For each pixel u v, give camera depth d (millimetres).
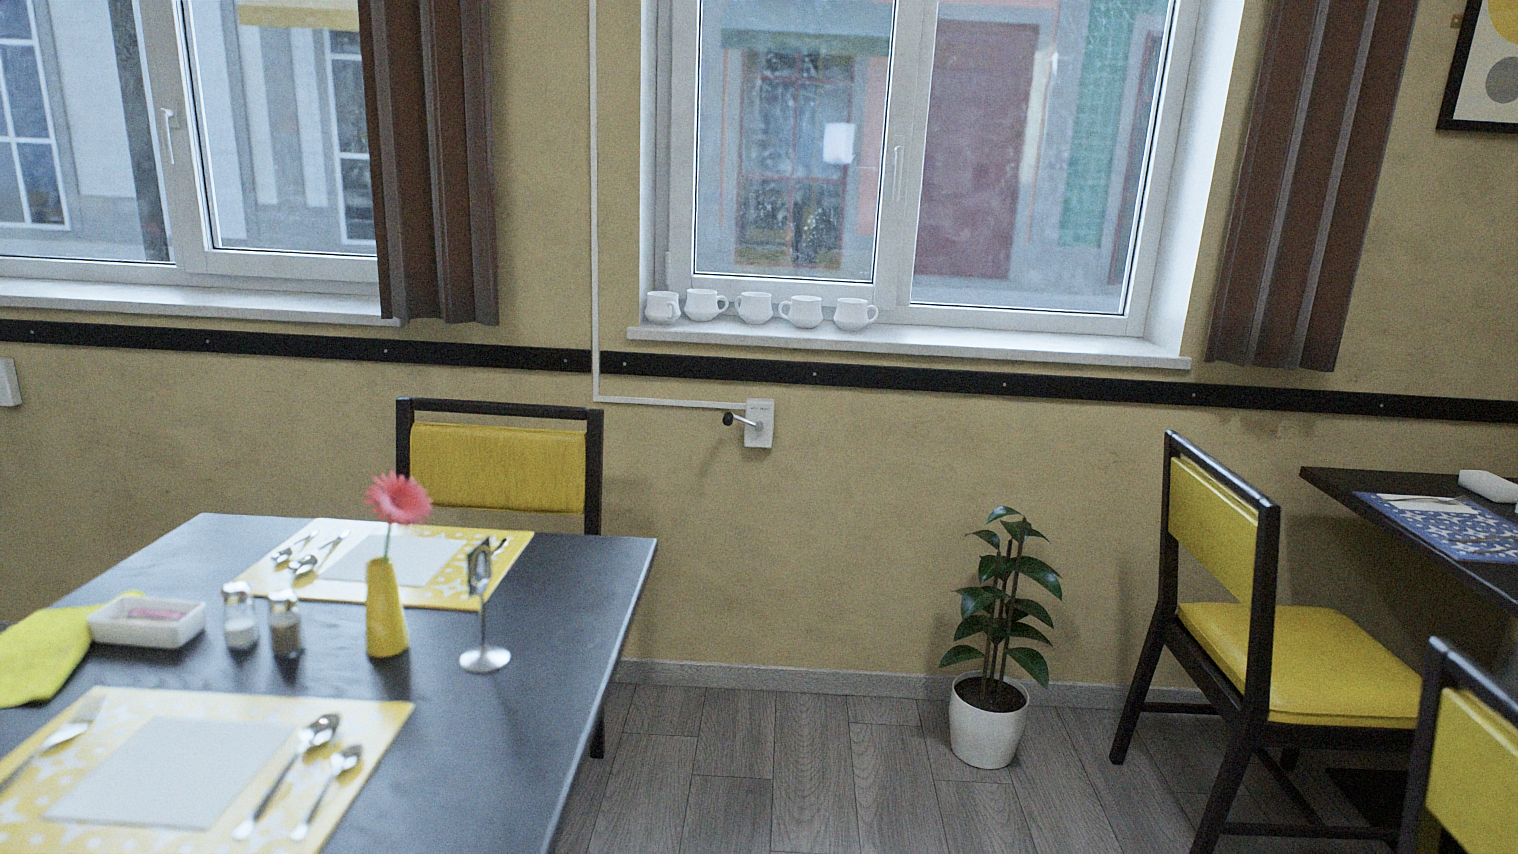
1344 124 1863
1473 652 2368
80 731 970
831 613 2369
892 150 2210
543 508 1906
